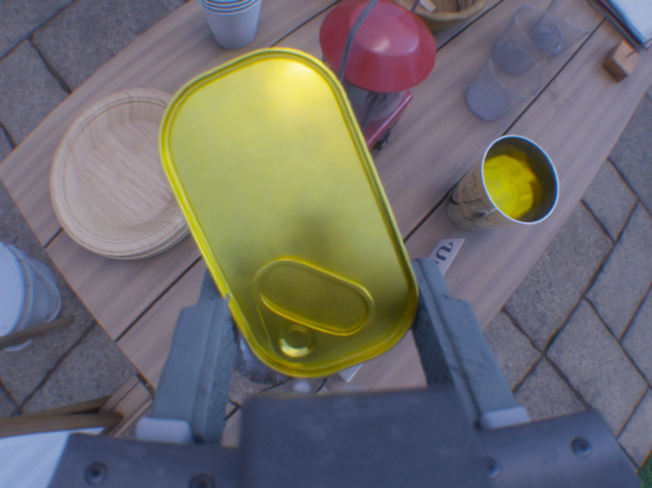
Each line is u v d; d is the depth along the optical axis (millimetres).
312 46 527
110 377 1215
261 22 525
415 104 532
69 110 470
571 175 550
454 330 116
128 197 426
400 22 312
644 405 1450
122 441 68
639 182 1627
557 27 602
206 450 69
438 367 112
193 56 504
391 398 55
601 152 567
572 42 601
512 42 577
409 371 474
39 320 1124
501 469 65
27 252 1237
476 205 420
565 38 600
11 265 1002
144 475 62
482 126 541
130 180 429
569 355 1436
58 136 462
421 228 504
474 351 109
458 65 553
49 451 475
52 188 397
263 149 121
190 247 464
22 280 979
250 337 134
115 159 431
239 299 131
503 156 441
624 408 1434
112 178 427
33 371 1172
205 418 90
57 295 1228
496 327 1413
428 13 479
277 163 122
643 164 1651
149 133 441
